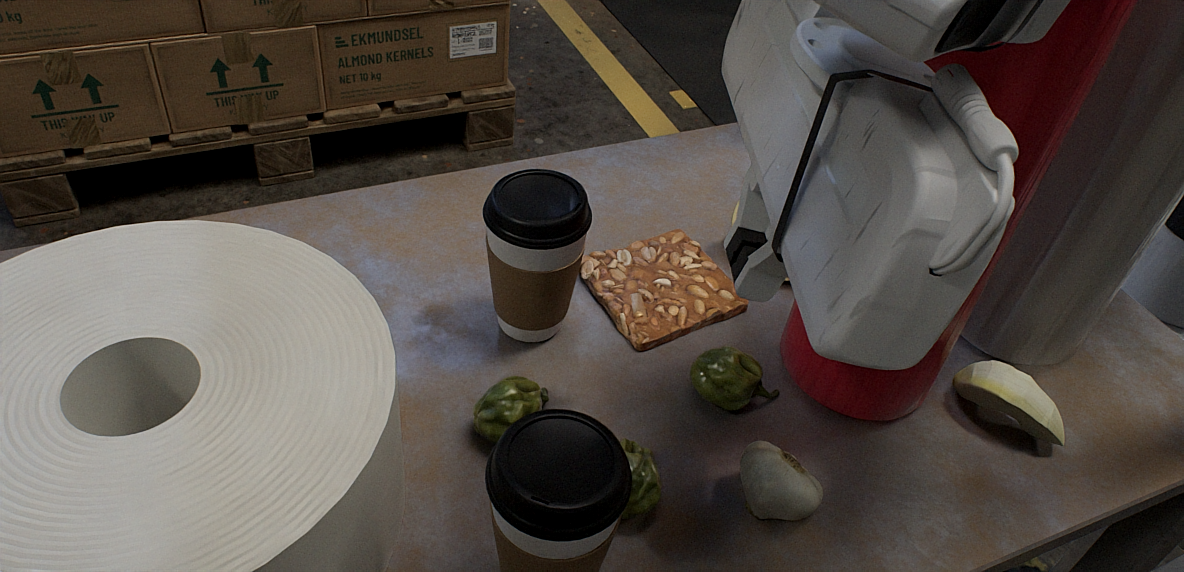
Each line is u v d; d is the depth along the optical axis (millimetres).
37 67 1521
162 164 1860
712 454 536
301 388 420
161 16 1554
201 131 1713
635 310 609
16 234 1666
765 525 503
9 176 1609
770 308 636
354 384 424
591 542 392
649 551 484
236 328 443
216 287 463
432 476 507
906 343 290
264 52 1665
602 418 549
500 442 398
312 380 424
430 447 522
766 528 502
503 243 525
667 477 521
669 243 666
